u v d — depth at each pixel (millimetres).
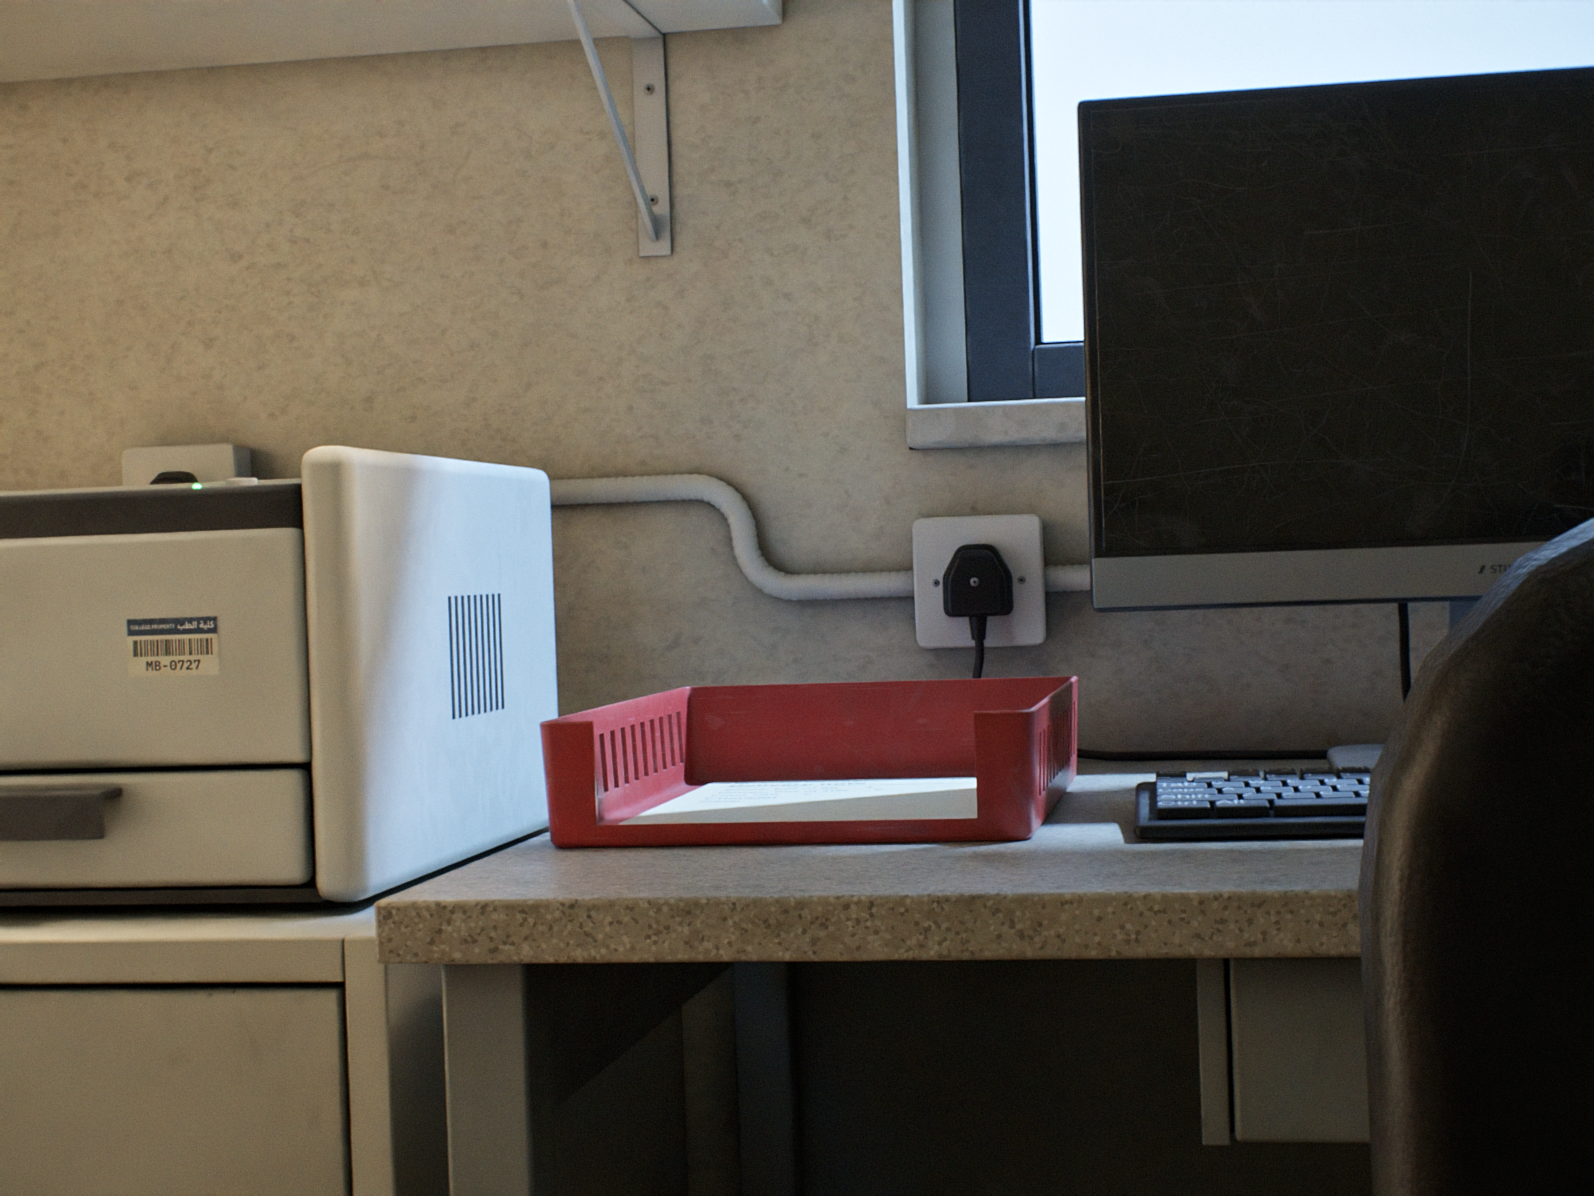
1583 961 416
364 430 1846
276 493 1277
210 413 1867
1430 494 1475
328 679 1271
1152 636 1746
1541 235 1475
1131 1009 1712
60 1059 1224
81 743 1295
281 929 1229
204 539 1283
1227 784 1275
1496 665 414
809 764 1591
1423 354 1482
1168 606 1499
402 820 1327
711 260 1799
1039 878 1086
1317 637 1726
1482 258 1480
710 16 1751
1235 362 1501
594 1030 1278
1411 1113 426
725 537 1799
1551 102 1480
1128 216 1520
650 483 1788
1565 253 1472
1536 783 412
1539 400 1468
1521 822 413
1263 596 1487
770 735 1596
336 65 1847
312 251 1852
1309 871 1077
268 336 1858
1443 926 418
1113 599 1503
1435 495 1474
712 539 1801
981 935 1043
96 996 1220
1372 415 1484
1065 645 1757
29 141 1890
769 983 1732
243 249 1861
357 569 1275
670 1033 1766
